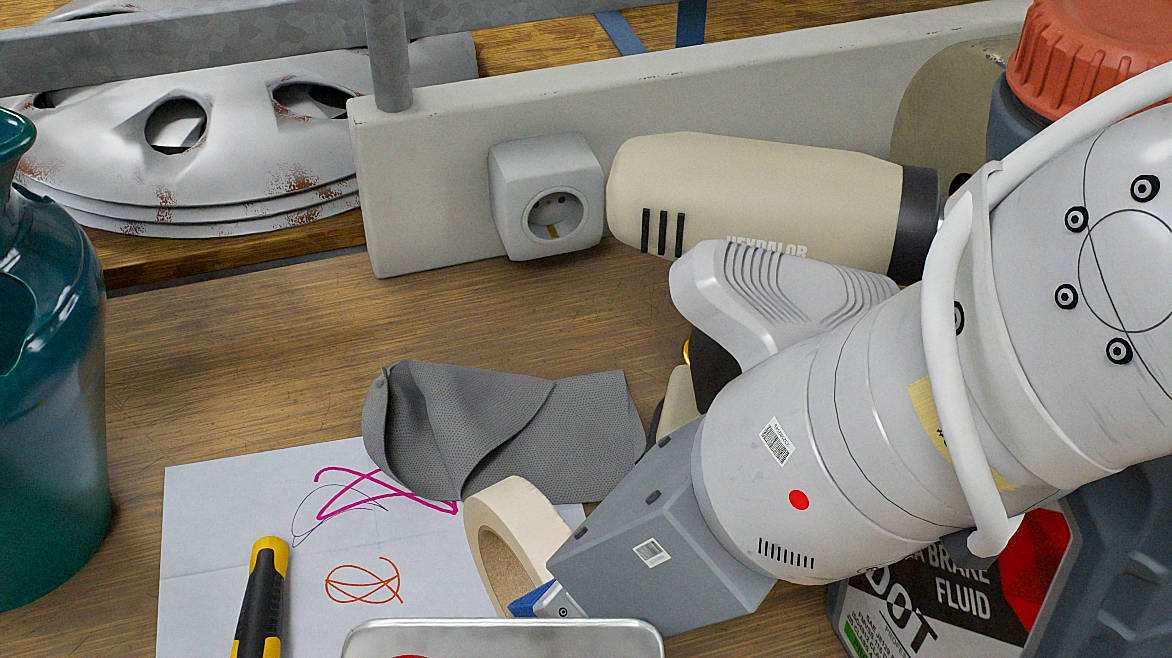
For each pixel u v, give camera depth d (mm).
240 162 865
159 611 628
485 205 820
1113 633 408
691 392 649
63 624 622
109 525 672
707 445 375
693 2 903
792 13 1143
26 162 877
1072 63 363
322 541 663
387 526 671
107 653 609
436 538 665
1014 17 861
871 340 319
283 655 608
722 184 525
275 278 838
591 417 732
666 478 415
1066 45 364
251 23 768
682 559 388
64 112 907
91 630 620
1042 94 378
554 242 799
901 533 332
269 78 940
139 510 680
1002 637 455
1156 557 382
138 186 851
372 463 707
